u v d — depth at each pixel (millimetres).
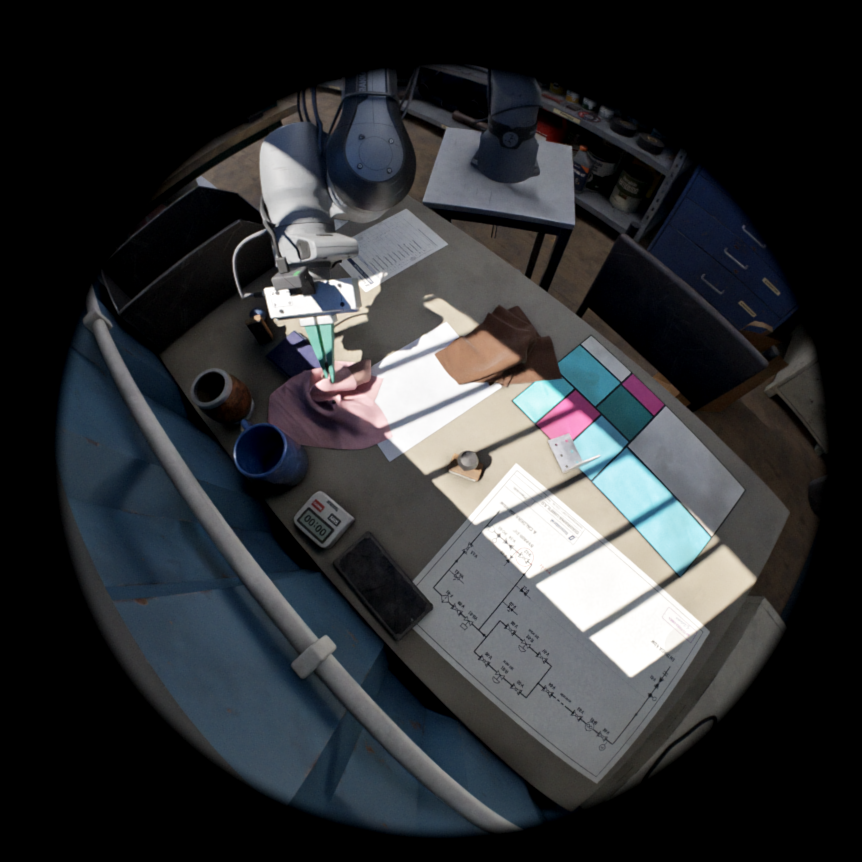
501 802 313
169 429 412
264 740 168
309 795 165
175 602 200
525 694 454
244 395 526
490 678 460
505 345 601
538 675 462
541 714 446
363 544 501
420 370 599
